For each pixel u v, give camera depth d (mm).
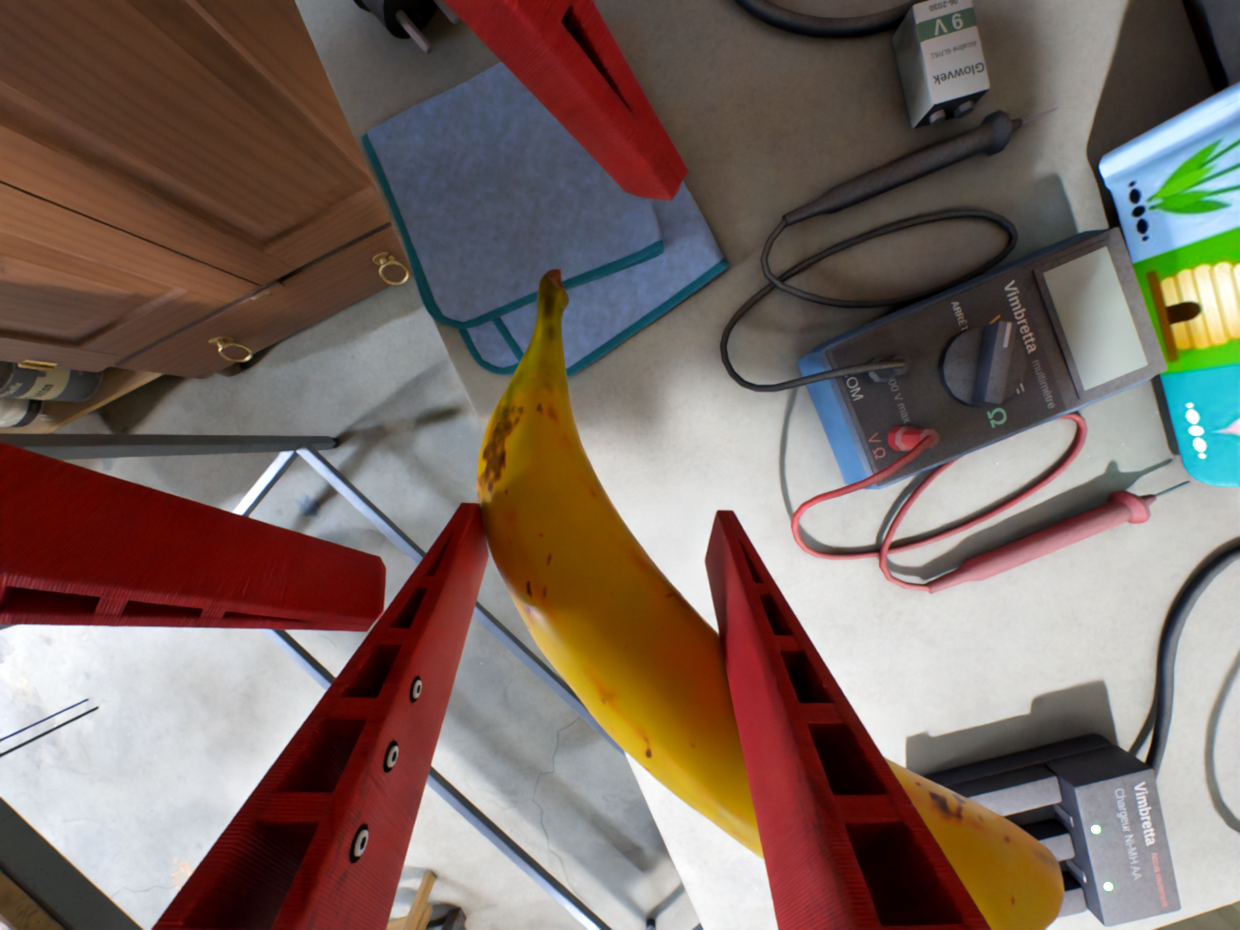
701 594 235
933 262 215
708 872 248
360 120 225
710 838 246
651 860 1167
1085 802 204
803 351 222
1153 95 202
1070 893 216
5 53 372
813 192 215
